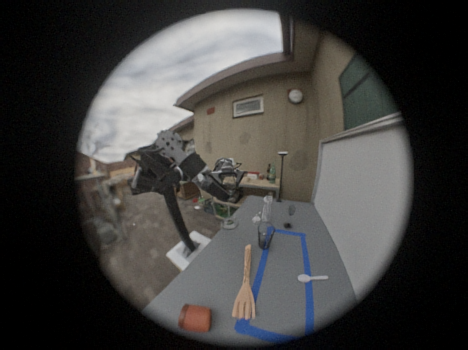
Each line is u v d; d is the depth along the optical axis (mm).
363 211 212
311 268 259
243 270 300
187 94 1356
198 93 1402
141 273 476
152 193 2829
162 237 1091
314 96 890
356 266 151
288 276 252
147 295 303
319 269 243
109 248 499
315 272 236
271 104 1194
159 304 108
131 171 4134
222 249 407
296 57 622
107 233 562
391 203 100
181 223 531
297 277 239
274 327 89
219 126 1649
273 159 1426
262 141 1419
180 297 159
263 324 102
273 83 1066
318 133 980
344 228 302
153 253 781
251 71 982
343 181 376
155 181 193
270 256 360
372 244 128
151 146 152
